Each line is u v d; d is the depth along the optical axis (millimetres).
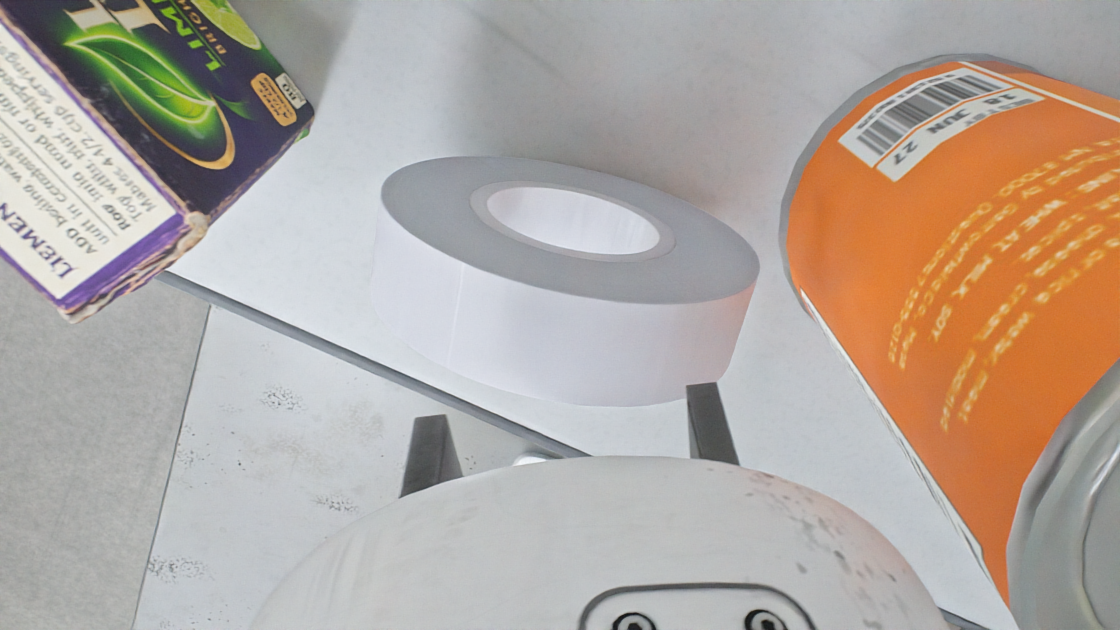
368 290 202
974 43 183
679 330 134
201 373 398
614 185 184
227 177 132
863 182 162
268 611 81
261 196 191
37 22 109
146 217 118
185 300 1173
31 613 1415
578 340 130
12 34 106
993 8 180
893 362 138
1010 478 104
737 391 220
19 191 115
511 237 143
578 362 131
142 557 1372
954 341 120
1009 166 130
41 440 1264
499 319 130
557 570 68
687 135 189
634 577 67
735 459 99
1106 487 101
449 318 133
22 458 1277
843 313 160
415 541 75
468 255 132
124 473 1297
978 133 144
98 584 1393
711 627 64
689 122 188
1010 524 104
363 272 200
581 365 132
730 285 144
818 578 70
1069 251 109
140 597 458
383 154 188
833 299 166
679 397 143
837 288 163
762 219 199
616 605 65
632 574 67
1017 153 132
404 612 68
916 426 130
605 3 176
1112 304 98
